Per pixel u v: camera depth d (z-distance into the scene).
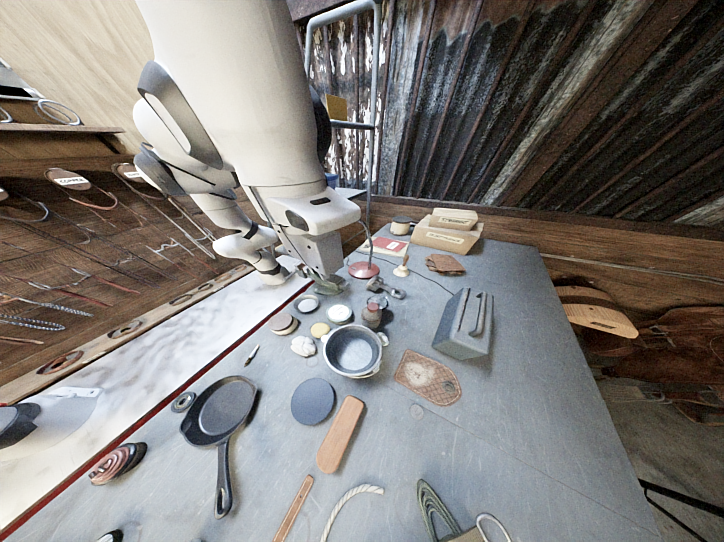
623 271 0.919
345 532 0.279
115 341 1.006
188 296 1.257
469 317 0.459
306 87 0.114
